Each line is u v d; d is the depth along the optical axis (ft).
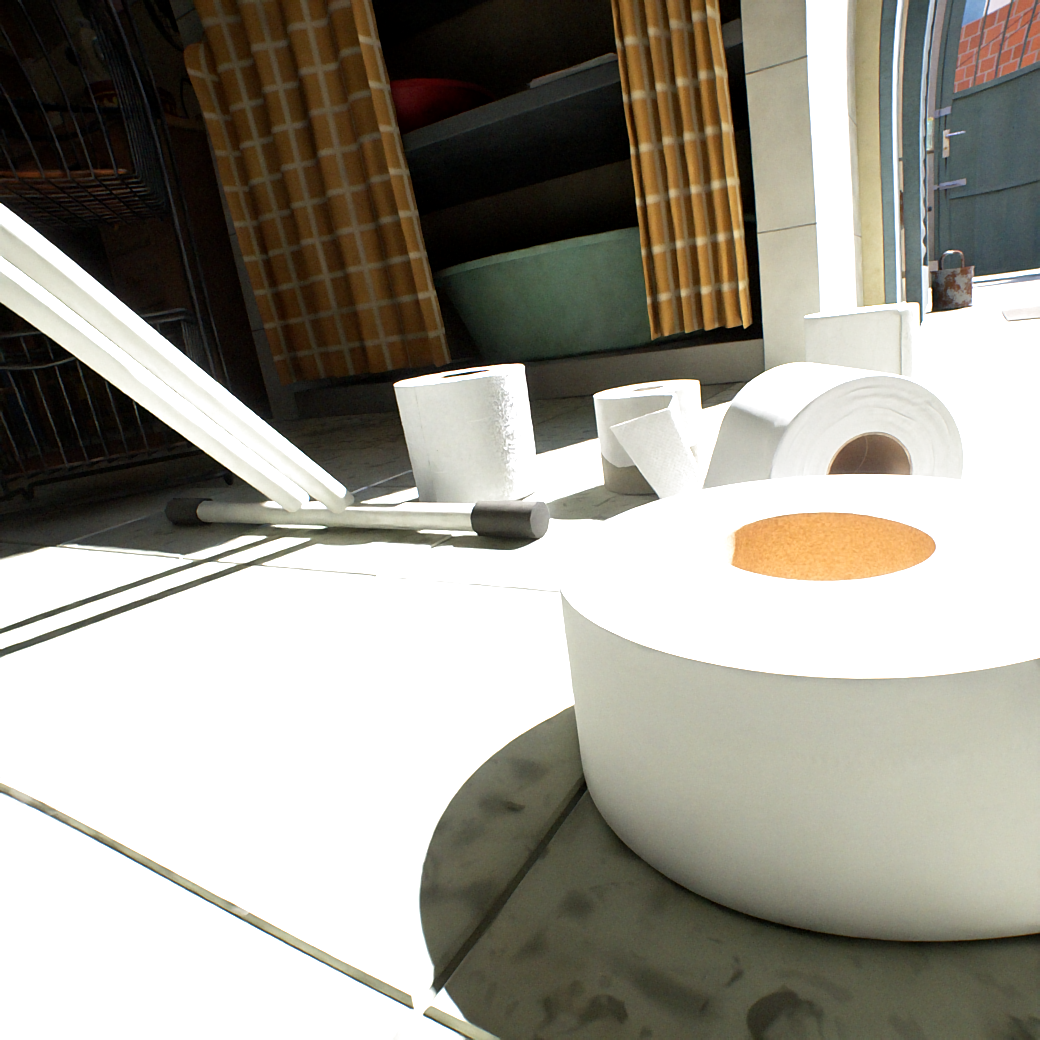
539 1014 0.415
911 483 0.706
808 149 2.836
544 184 5.246
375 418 4.259
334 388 4.697
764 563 0.682
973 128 15.938
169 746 0.790
